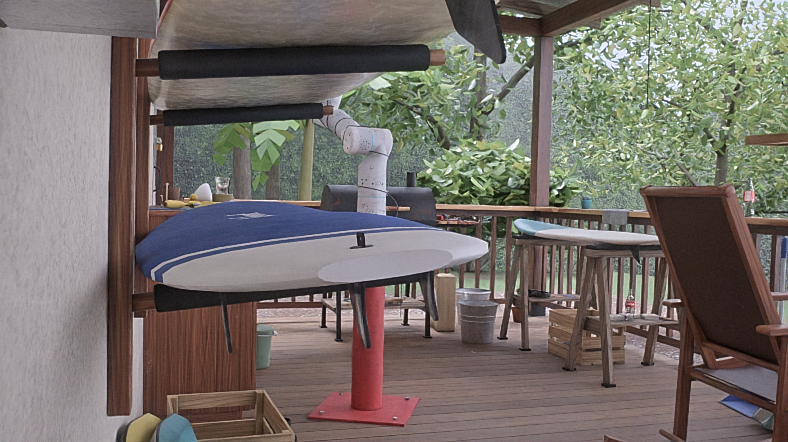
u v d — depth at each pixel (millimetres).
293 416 3201
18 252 465
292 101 2097
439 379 3923
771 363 2296
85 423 860
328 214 1572
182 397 2500
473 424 3155
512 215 6055
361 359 3265
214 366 2977
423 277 1053
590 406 3474
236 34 1141
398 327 5440
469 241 805
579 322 4127
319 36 1193
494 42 639
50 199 589
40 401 551
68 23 391
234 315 2992
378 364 3284
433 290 1027
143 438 1424
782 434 2170
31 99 499
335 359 4329
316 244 928
